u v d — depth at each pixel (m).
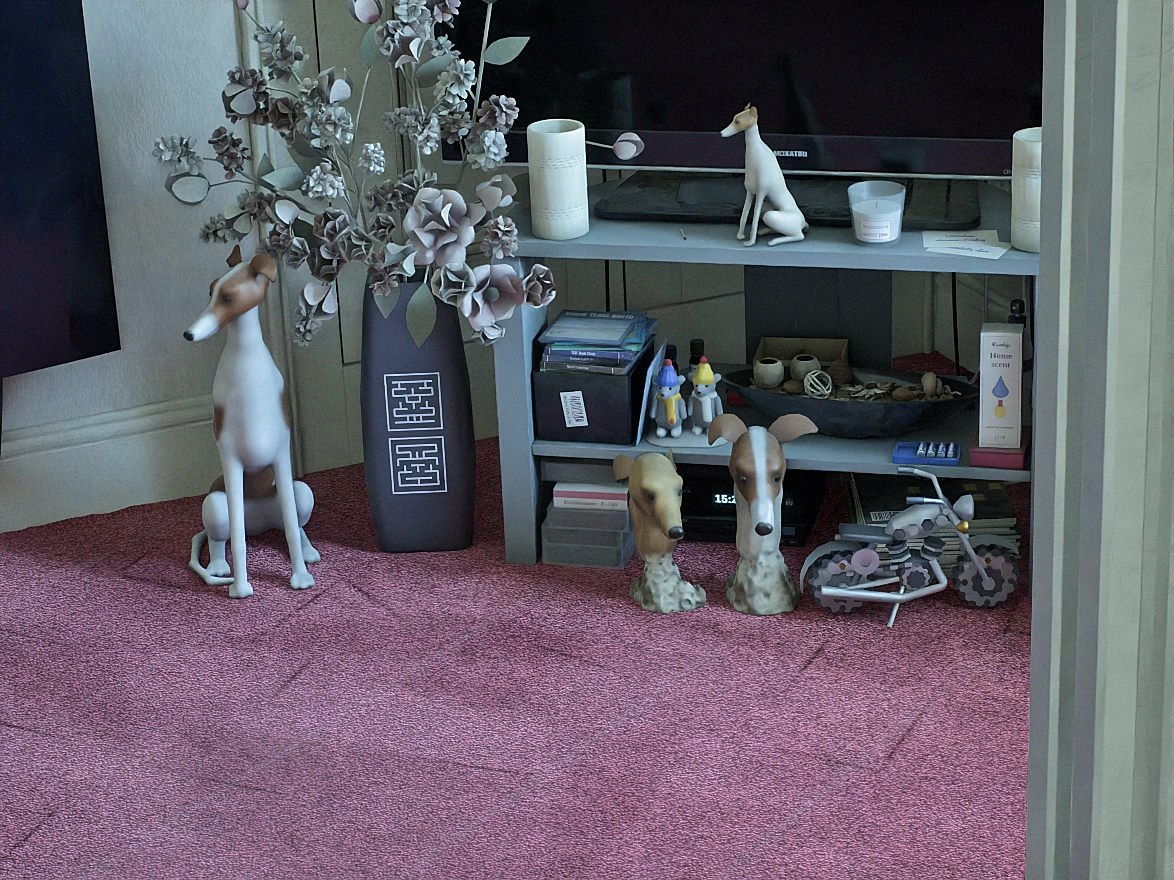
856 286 3.971
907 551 3.636
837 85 3.674
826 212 3.680
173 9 3.895
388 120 3.689
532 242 3.668
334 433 4.214
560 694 3.487
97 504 4.085
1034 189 3.497
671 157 3.769
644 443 3.784
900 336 4.573
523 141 3.814
